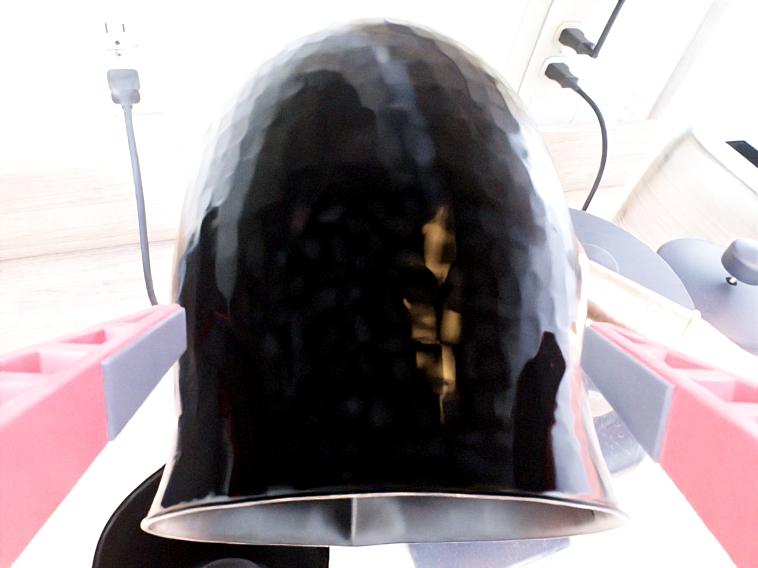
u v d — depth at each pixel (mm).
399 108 113
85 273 505
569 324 112
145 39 435
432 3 505
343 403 88
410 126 110
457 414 88
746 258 327
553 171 132
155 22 429
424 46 129
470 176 107
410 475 80
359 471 81
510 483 82
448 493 78
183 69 468
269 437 88
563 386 103
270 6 455
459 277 98
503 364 95
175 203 521
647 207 534
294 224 102
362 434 84
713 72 695
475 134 114
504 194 109
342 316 94
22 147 467
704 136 490
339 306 95
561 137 647
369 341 92
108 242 526
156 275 518
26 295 477
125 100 421
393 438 84
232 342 101
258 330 98
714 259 368
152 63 451
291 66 126
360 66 120
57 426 65
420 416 86
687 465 71
